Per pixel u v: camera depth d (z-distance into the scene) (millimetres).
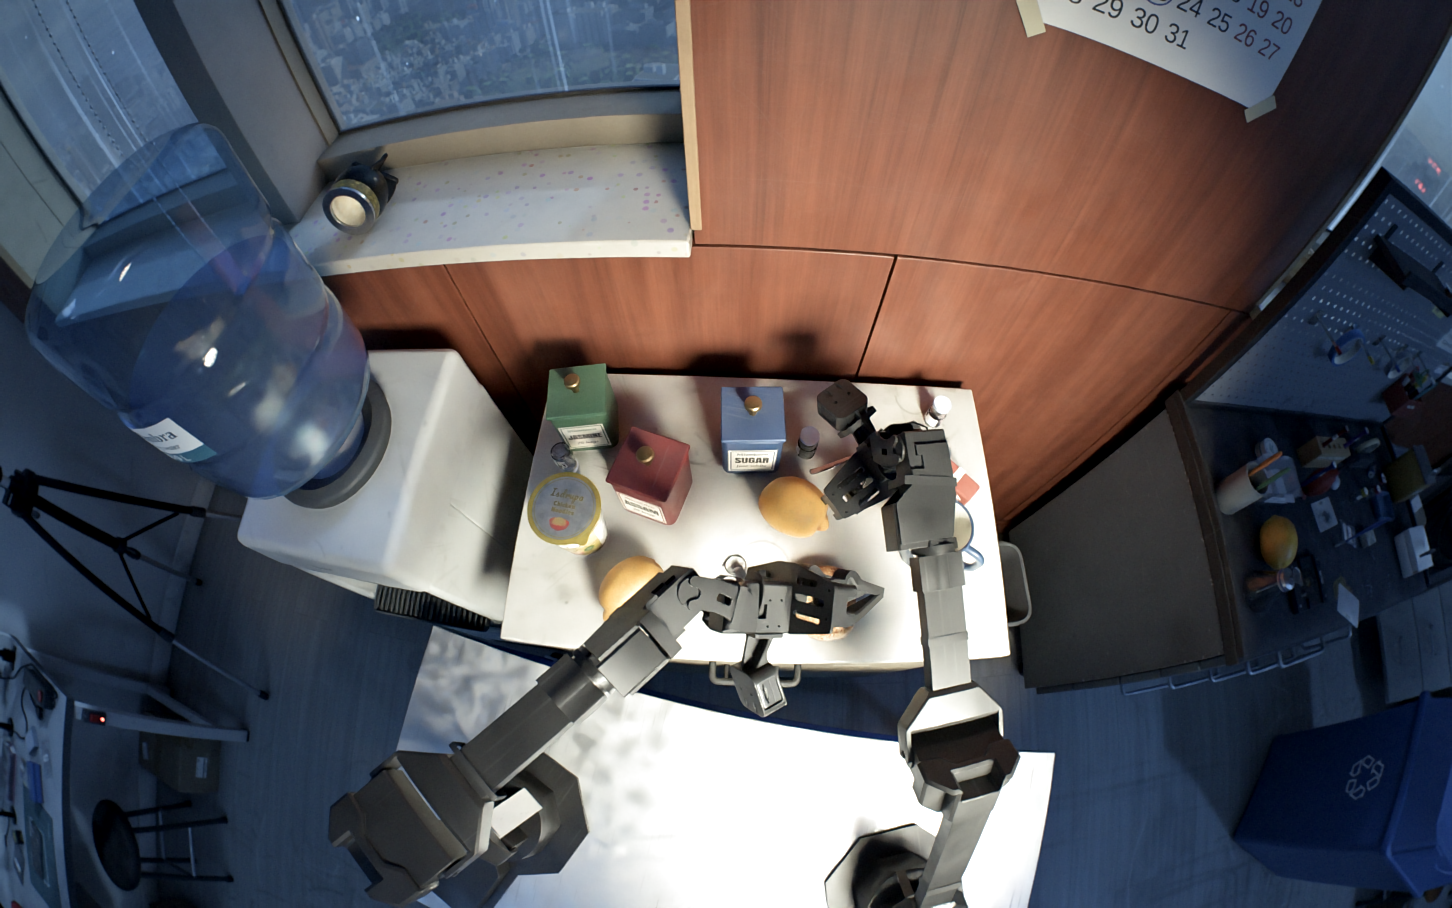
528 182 659
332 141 691
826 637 609
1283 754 971
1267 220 443
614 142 692
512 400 971
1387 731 575
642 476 631
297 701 1241
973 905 544
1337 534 605
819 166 513
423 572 607
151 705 1081
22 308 595
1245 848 881
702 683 1341
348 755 1180
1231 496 621
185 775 913
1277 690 1160
